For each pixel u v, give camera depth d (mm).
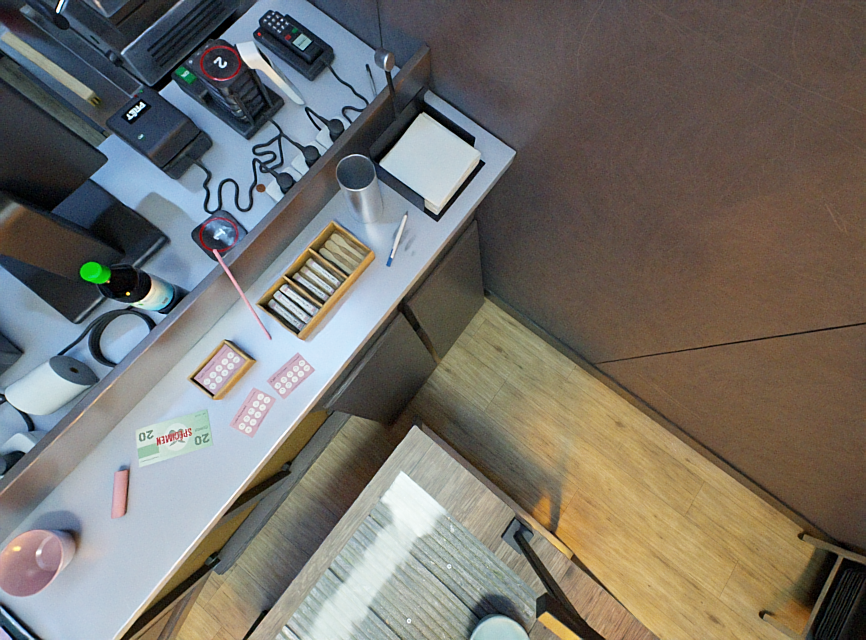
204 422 698
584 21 543
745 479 1538
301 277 742
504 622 851
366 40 869
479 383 1666
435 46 750
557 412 1650
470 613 865
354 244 772
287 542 1522
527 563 889
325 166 704
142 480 678
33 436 659
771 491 1500
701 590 1530
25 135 553
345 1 817
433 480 919
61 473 658
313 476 1572
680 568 1543
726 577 1542
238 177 799
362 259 759
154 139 717
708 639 1498
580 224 896
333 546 885
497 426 1631
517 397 1659
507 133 809
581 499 1582
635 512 1579
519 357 1695
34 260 624
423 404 1642
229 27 930
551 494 1583
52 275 724
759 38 444
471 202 803
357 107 841
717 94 512
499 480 1588
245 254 673
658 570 1539
